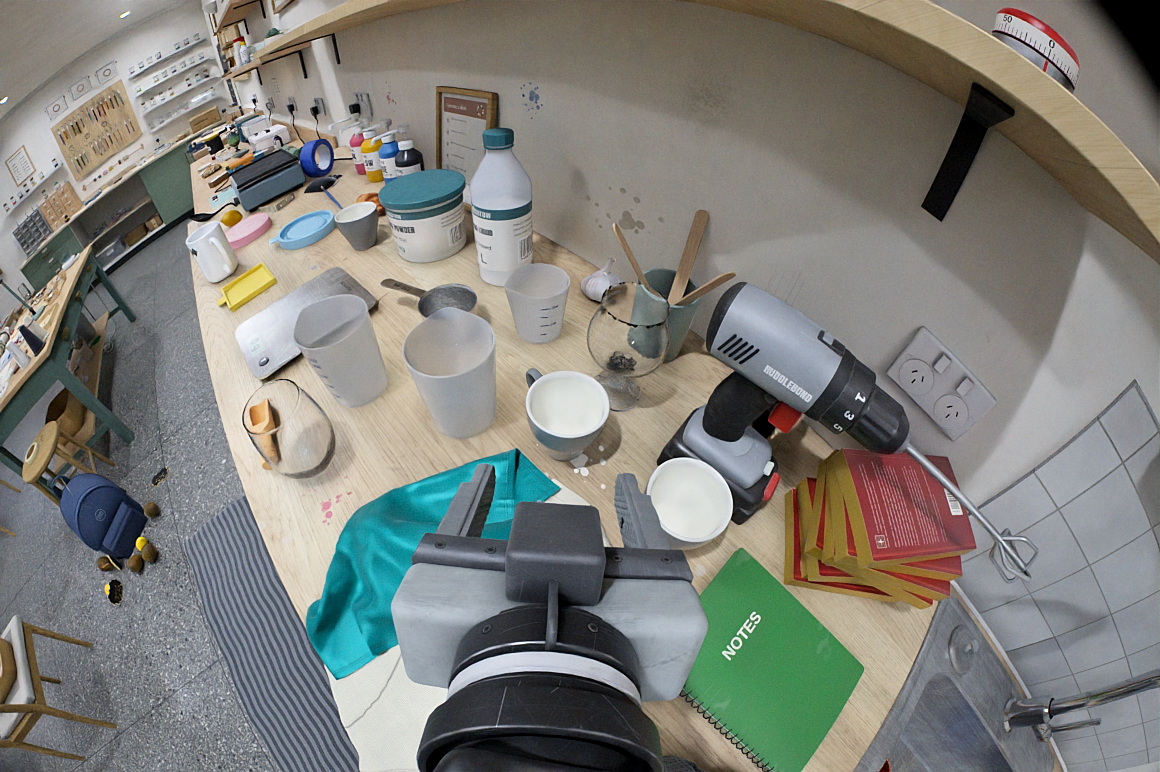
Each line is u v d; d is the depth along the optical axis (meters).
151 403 1.689
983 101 0.059
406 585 0.136
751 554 0.387
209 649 1.091
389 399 0.492
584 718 0.080
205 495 1.408
